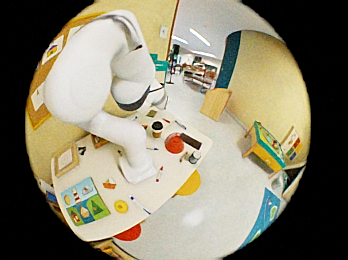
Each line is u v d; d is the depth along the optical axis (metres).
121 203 0.237
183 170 0.418
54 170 0.148
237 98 1.901
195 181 0.573
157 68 0.500
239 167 0.973
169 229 0.407
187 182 0.565
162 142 0.540
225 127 1.701
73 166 0.263
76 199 0.143
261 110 1.269
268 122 1.135
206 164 1.011
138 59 0.107
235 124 1.885
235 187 0.738
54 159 0.196
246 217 0.331
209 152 1.162
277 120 0.894
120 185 0.306
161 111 0.798
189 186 0.541
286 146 0.630
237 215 0.417
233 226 0.304
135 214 0.220
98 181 0.282
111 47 0.053
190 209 0.586
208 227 0.393
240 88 1.737
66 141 0.328
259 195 0.521
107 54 0.054
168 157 0.467
